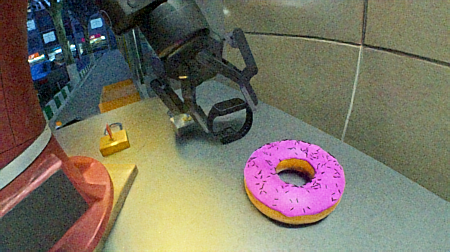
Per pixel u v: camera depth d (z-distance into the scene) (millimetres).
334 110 311
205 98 436
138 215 176
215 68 216
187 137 300
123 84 2032
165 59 220
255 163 184
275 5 341
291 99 401
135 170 226
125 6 149
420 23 145
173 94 258
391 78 203
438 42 134
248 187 167
